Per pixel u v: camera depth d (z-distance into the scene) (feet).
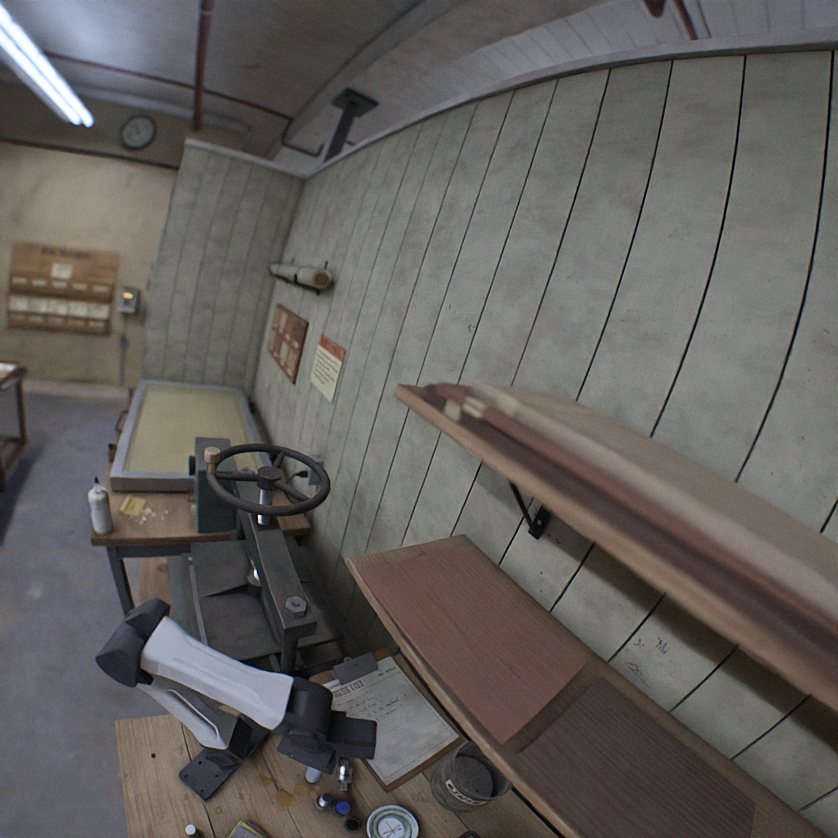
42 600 3.158
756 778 0.682
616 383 1.597
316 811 1.198
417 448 2.770
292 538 3.512
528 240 2.037
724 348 1.196
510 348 2.125
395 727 1.933
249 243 6.223
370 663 2.385
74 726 2.011
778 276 0.985
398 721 1.987
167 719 1.362
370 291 3.540
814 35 0.534
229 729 1.204
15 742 1.410
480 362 2.312
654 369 1.449
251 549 2.405
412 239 3.018
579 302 1.768
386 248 3.367
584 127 1.680
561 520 1.777
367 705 2.052
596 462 0.819
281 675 1.127
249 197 5.792
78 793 1.413
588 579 1.613
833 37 0.480
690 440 1.304
